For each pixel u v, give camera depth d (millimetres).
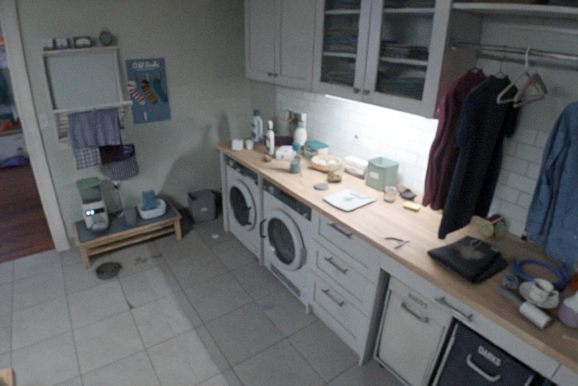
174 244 3135
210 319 2318
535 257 1466
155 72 2944
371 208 1901
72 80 2594
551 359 1039
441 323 1498
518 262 1415
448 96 1325
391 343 1814
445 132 1368
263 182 2533
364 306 1835
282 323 2297
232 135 3624
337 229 1822
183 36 2989
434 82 1521
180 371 1933
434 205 1541
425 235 1649
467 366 1391
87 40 2520
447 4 1378
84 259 2731
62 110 2145
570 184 1319
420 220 1783
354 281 1873
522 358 1133
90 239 2703
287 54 2388
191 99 3234
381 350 1898
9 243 3047
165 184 3378
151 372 1915
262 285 2644
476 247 1484
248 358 2036
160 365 1964
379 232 1673
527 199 1563
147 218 3029
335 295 2038
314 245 2108
